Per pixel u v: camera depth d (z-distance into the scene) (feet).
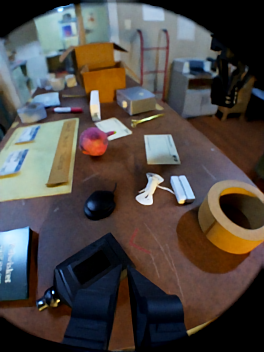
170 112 1.775
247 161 4.975
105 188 1.053
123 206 0.939
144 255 0.732
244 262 0.636
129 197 0.981
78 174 1.177
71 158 1.315
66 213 0.942
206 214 0.730
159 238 0.782
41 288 0.660
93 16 17.608
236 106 6.513
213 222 0.679
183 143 1.327
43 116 1.991
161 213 0.881
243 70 0.667
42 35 18.113
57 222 0.904
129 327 0.534
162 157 1.219
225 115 6.803
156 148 1.308
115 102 2.141
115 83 1.999
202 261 0.677
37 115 1.929
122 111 1.903
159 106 1.917
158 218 0.861
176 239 0.768
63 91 2.841
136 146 1.358
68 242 0.813
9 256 0.726
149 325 0.223
